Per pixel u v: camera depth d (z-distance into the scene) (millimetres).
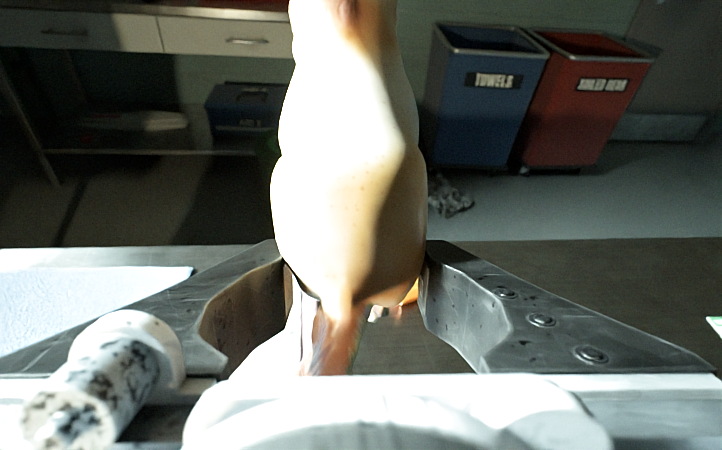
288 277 136
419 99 2609
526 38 2156
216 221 1968
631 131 2953
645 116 2880
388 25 132
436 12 2272
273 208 120
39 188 2058
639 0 2348
